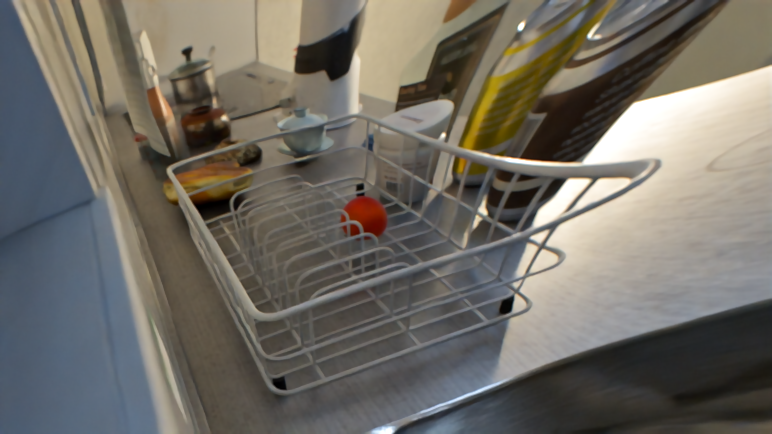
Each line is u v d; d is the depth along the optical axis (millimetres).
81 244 179
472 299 437
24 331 147
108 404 114
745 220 410
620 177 316
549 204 503
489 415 389
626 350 365
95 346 131
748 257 386
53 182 197
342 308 442
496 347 390
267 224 631
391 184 571
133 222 636
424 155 520
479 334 405
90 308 145
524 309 379
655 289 387
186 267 613
